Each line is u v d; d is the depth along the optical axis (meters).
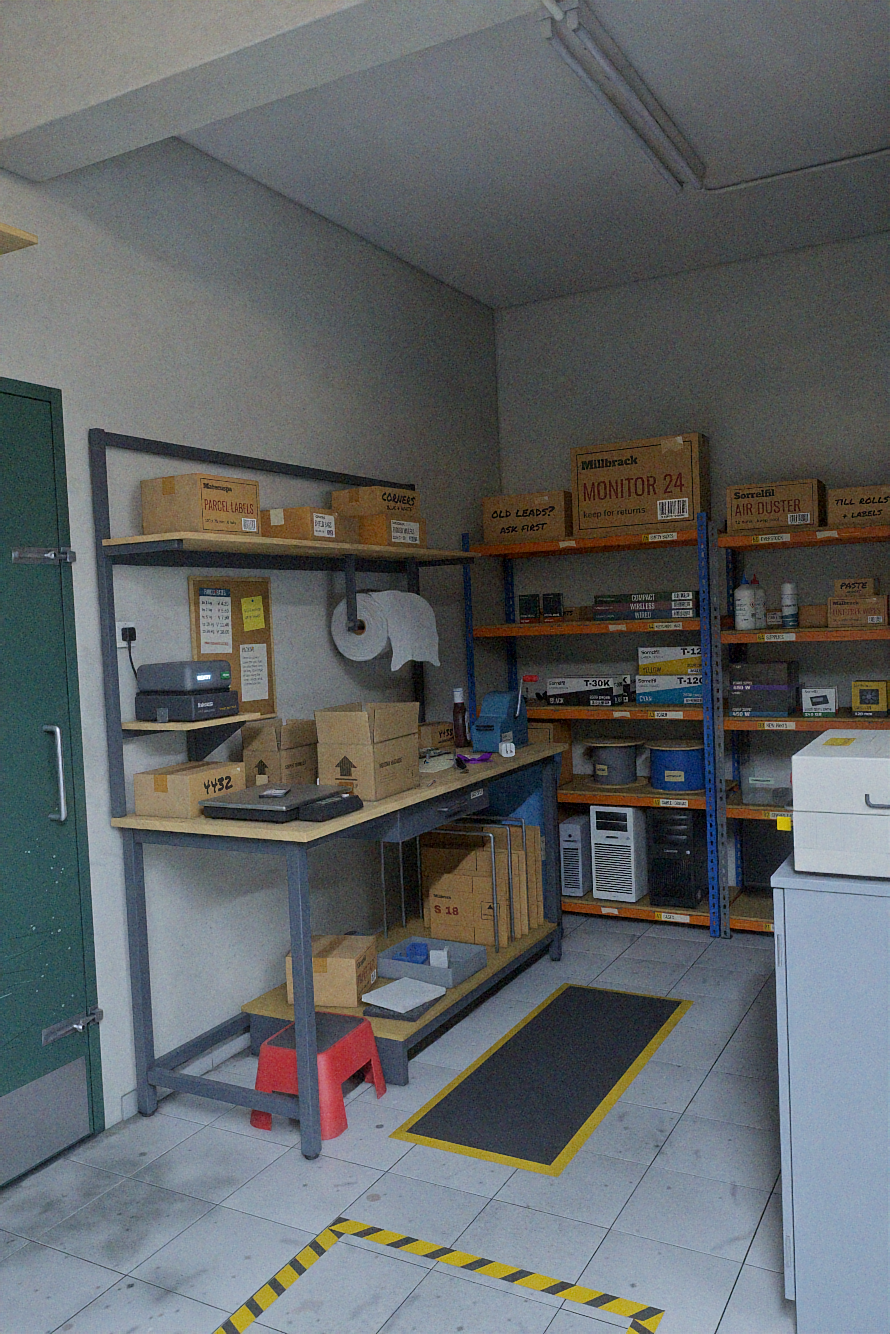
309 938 2.729
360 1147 2.793
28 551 2.749
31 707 2.752
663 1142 2.752
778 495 4.244
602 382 5.021
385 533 3.723
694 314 4.791
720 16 2.730
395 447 4.406
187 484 2.895
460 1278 2.227
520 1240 2.349
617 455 4.564
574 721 5.197
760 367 4.665
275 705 3.646
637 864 4.642
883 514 4.054
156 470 3.172
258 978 3.558
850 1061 1.901
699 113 3.264
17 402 2.729
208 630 3.351
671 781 4.548
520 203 3.920
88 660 2.927
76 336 2.908
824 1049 1.922
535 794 4.410
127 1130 2.944
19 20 2.488
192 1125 2.958
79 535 2.906
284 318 3.745
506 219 4.074
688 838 4.487
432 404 4.695
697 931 4.516
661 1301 2.122
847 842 1.886
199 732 3.237
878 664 4.505
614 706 4.612
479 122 3.261
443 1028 3.575
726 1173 2.588
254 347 3.593
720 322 4.737
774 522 4.257
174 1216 2.505
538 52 2.867
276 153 3.414
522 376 5.218
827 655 4.603
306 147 3.381
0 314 2.690
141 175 3.136
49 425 2.819
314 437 3.895
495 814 4.421
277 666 3.677
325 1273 2.261
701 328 4.779
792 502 4.221
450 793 3.432
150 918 3.120
